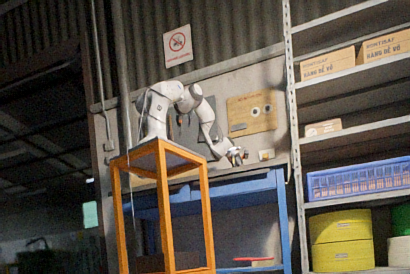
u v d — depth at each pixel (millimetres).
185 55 2412
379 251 2046
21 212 11502
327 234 1714
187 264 1513
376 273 1551
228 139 1920
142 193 1951
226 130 2345
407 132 1671
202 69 2325
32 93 5767
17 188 10631
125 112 2519
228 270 1832
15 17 2986
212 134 2345
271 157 2212
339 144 1763
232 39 2305
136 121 2607
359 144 1757
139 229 2570
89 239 10323
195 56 2398
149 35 2522
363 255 1658
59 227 10938
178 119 2432
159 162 1292
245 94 2262
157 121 1496
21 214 11504
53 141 7664
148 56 2529
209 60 2357
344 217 1655
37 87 5728
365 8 1522
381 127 1568
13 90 5772
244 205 2164
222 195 1807
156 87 1453
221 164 2378
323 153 1831
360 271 1606
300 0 2107
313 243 1827
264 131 2248
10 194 11200
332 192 1652
